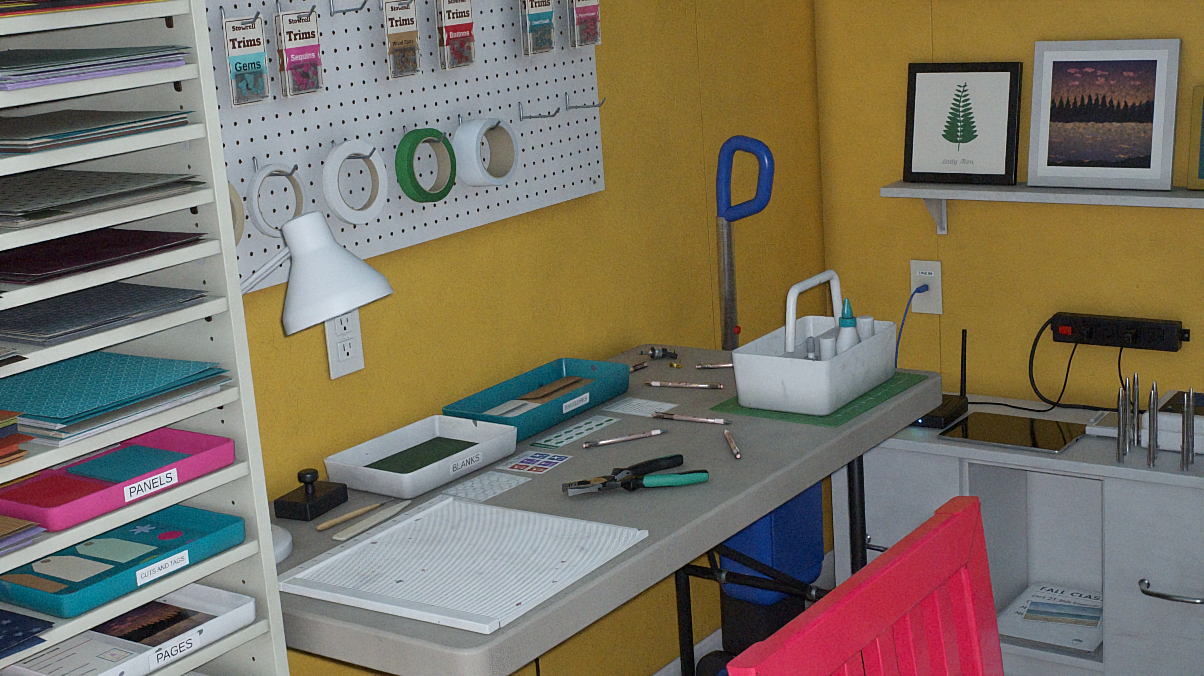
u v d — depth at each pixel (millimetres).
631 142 3096
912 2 3472
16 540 1655
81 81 1691
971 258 3530
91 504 1744
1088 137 3278
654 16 3123
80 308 1796
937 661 1293
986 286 3526
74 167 1967
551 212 2919
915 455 3323
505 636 1898
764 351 2752
